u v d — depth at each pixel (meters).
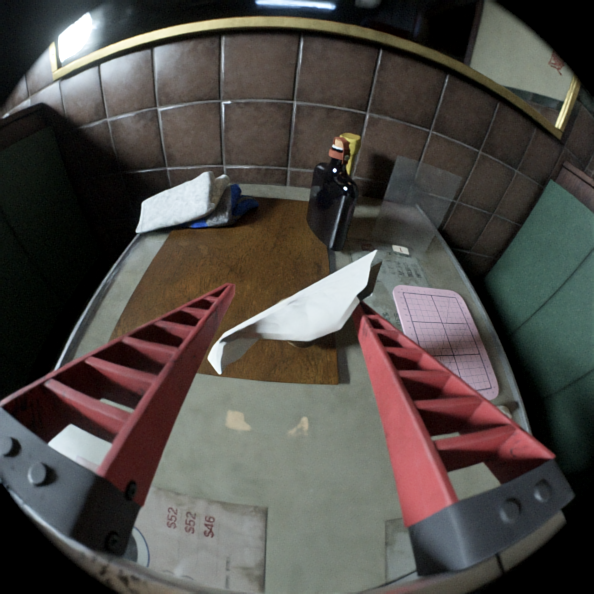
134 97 0.327
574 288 0.344
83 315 0.229
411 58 0.281
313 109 0.388
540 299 0.462
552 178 0.395
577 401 0.281
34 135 0.256
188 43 0.260
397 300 0.300
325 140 0.440
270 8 0.217
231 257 0.325
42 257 0.390
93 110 0.320
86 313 0.233
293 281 0.306
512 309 0.574
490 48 0.206
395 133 0.413
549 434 0.336
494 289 0.664
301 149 0.458
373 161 0.470
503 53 0.202
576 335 0.327
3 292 0.267
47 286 0.418
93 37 0.175
